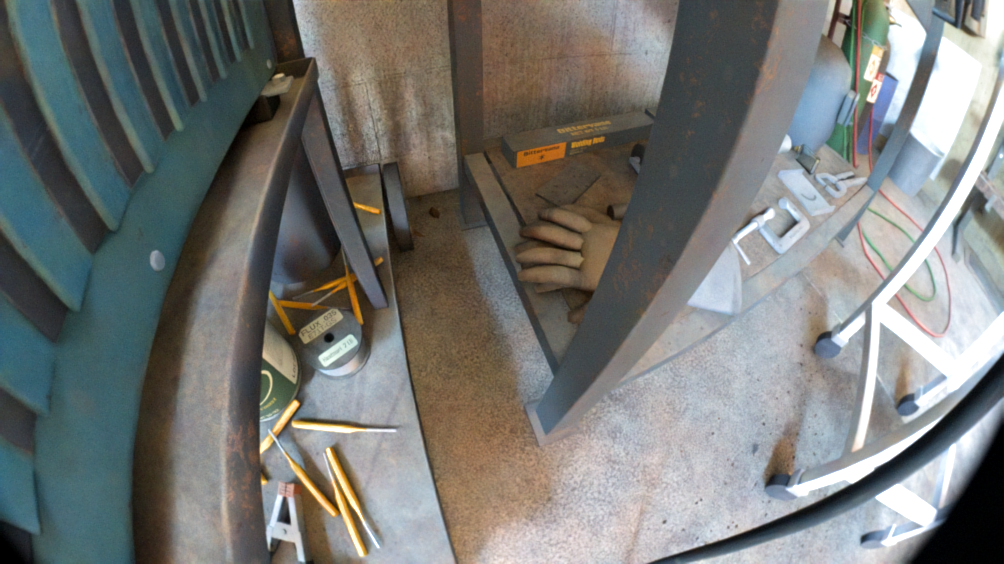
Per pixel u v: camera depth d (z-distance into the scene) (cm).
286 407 38.0
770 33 8.2
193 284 12.3
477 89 63.3
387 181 67.8
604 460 40.4
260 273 12.1
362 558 22.5
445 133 84.3
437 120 81.6
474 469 41.4
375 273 47.5
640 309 19.0
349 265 59.7
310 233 52.1
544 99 85.7
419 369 56.0
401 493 30.2
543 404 43.3
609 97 90.6
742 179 12.6
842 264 59.2
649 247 17.6
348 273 54.8
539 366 55.4
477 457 43.1
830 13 93.2
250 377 8.8
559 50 78.4
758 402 41.0
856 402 21.4
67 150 5.0
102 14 6.3
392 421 38.1
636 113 74.9
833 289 54.4
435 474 40.8
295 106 21.8
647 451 40.1
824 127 58.3
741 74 9.9
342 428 36.0
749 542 6.4
